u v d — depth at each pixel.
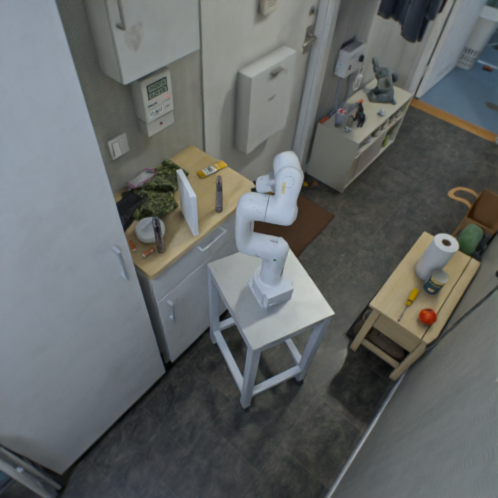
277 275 1.380
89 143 0.847
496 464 0.557
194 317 1.876
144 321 1.486
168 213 1.519
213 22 1.468
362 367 2.117
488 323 1.125
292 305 1.471
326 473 1.805
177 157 1.717
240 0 1.627
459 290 1.892
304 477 1.791
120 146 1.442
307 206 2.805
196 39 1.306
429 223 2.774
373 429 1.804
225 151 2.161
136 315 1.413
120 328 1.376
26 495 1.702
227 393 2.001
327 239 2.642
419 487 0.778
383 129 2.909
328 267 2.504
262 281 1.431
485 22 3.744
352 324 2.240
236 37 1.730
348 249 2.599
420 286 1.895
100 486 1.734
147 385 1.862
